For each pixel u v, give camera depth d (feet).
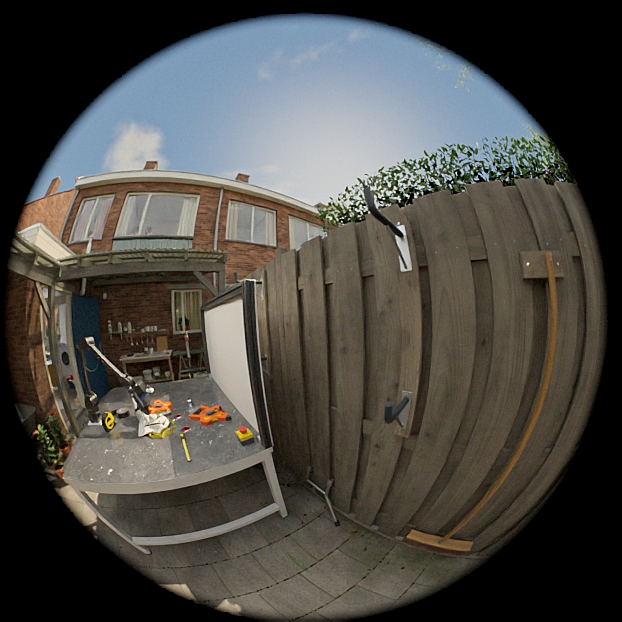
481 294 1.081
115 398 2.607
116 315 7.717
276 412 4.273
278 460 4.427
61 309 3.025
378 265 1.851
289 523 2.112
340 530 1.825
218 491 2.846
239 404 3.248
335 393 2.631
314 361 2.806
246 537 1.543
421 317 1.469
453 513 0.691
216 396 4.014
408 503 1.308
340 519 2.158
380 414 1.890
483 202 0.801
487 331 1.046
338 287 2.337
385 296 1.822
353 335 2.198
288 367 3.413
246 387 2.755
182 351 10.869
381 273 1.834
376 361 2.068
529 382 0.596
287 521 2.174
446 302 1.304
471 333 1.116
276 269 3.534
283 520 2.199
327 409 2.626
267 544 1.433
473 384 1.131
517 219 0.588
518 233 0.592
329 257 2.563
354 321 2.174
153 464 1.276
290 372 3.372
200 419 2.721
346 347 2.294
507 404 0.725
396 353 1.749
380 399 1.900
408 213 1.556
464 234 1.061
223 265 6.671
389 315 1.801
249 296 2.192
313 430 2.938
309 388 2.948
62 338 3.047
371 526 1.710
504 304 0.837
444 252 1.257
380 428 1.876
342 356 2.354
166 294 10.503
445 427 1.231
